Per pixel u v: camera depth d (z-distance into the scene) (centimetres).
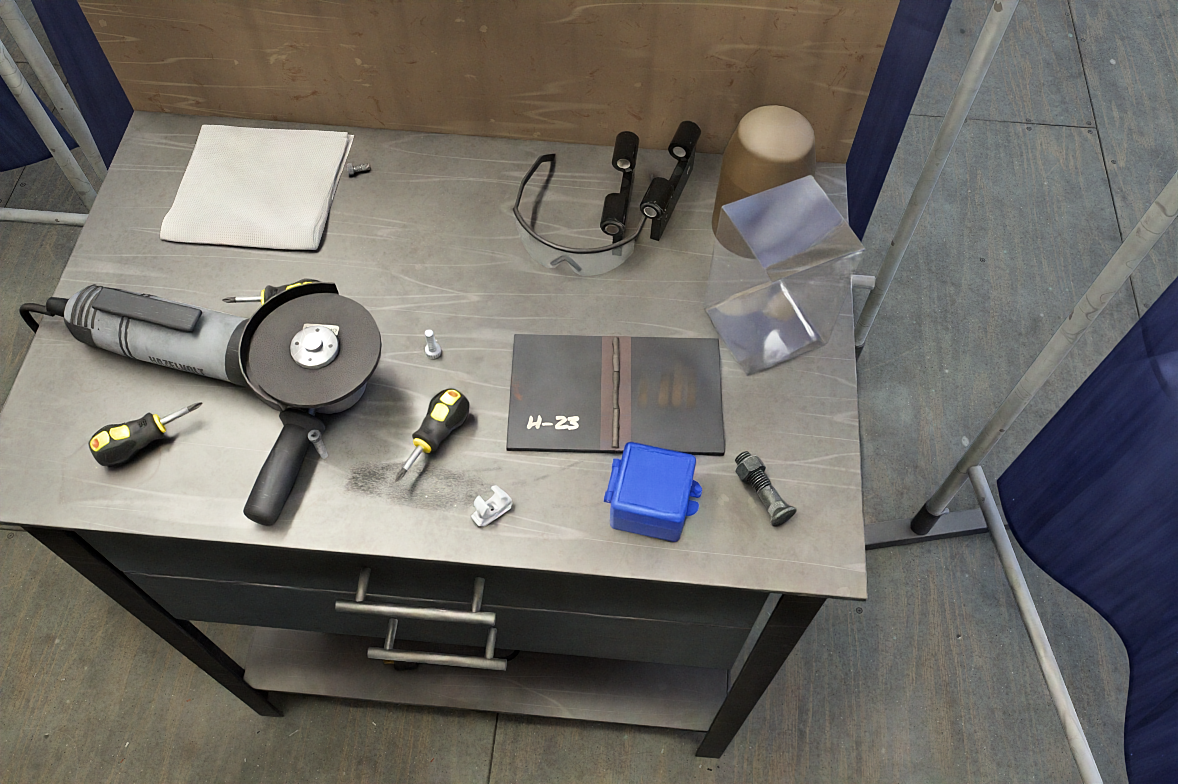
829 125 105.0
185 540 87.3
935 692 168.0
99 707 164.8
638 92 103.4
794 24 94.4
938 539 181.4
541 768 161.0
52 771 159.7
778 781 160.5
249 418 92.8
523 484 89.8
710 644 107.3
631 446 86.0
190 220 102.7
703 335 98.2
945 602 175.8
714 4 93.3
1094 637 173.1
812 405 94.4
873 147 230.1
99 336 92.0
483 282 101.0
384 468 90.4
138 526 87.3
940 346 202.9
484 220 105.0
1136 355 202.4
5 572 176.2
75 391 94.0
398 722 164.3
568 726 164.3
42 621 171.9
